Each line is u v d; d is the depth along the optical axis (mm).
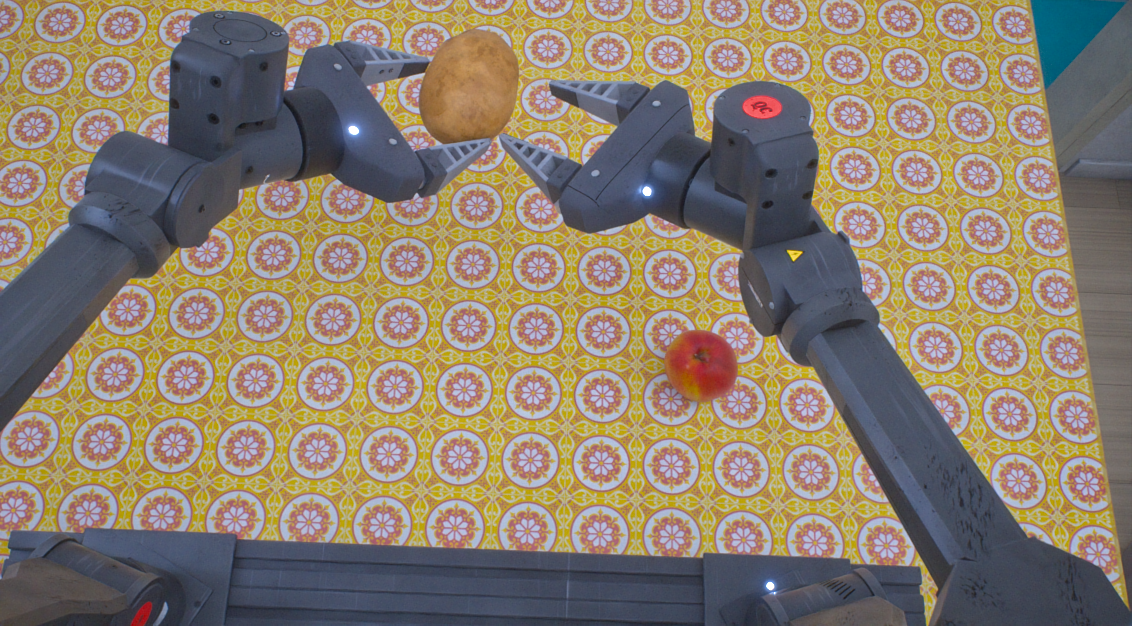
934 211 1034
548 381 952
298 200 1008
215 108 579
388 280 982
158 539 841
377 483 912
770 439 941
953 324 991
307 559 847
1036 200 1044
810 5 1120
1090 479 941
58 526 886
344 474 913
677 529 908
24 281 513
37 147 1017
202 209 580
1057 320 997
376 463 918
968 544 462
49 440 913
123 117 1033
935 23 1118
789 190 592
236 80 579
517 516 906
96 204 538
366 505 904
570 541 900
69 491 897
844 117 1070
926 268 1011
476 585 844
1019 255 1021
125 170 559
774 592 806
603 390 952
